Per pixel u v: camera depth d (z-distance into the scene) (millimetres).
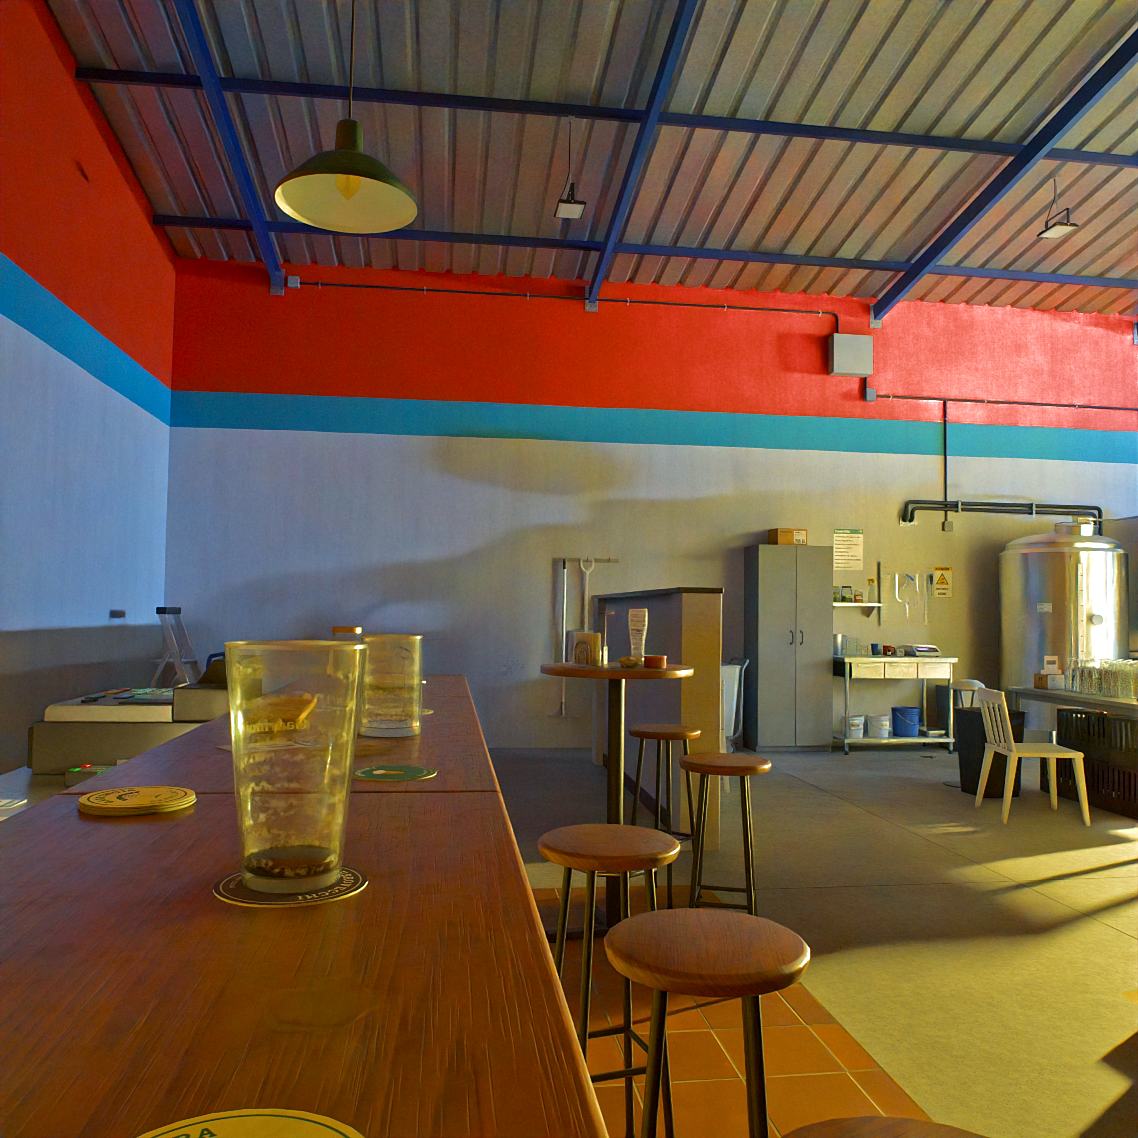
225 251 8387
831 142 6907
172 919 514
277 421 8505
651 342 8985
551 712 8718
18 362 5380
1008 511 9312
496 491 8736
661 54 6018
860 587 9156
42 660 5795
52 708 1891
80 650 6409
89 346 6452
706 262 8610
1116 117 6612
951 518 9309
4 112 5113
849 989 3153
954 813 6001
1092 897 4209
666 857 2014
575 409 8863
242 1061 354
